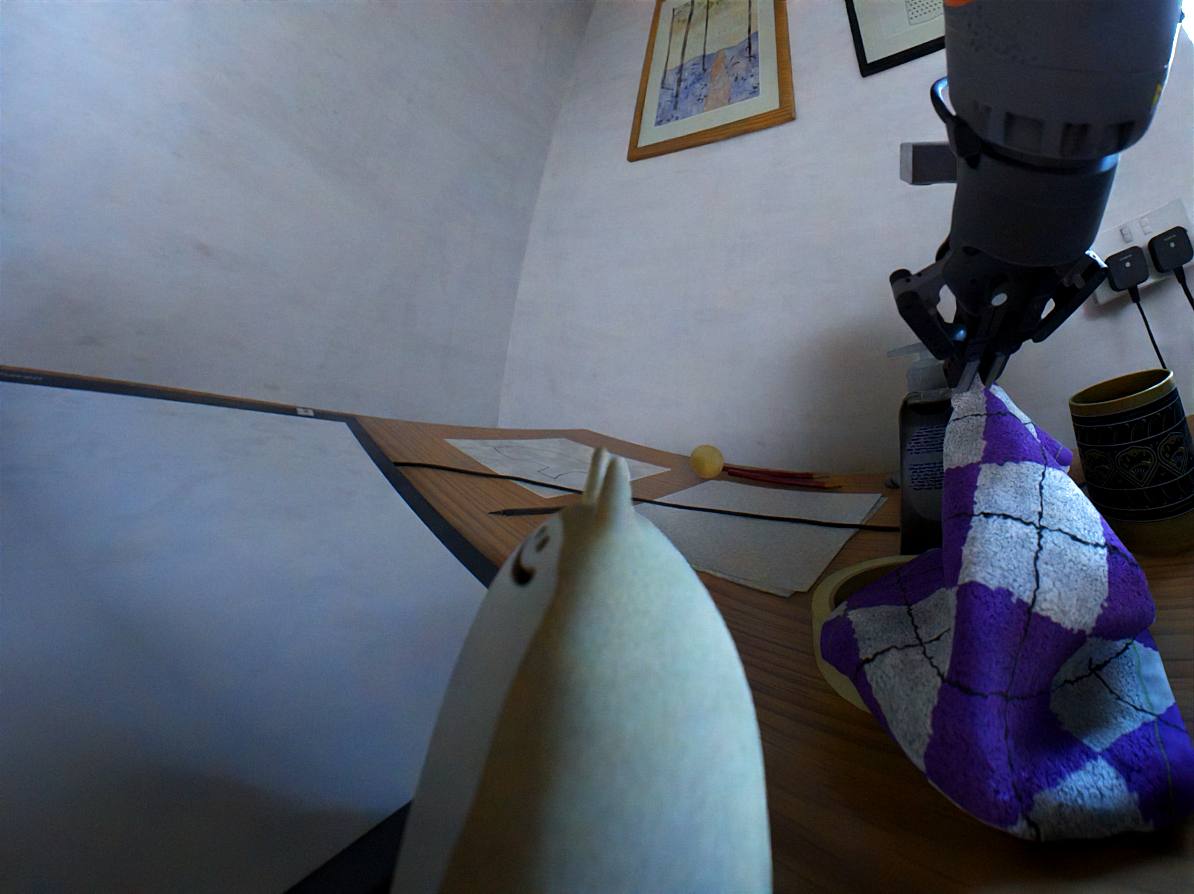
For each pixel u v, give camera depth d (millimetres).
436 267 654
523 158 1000
